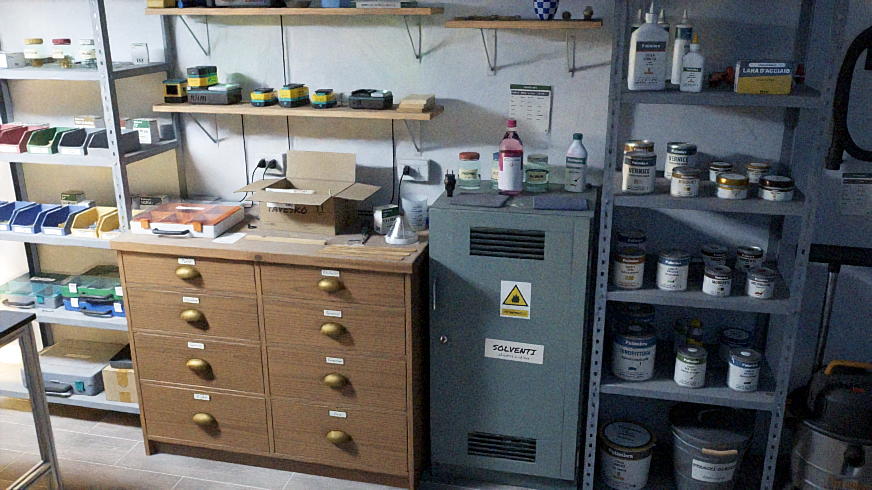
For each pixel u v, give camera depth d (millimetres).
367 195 2726
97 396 3174
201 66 2878
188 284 2695
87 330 3575
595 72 2682
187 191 3218
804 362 2825
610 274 2619
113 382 3106
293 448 2808
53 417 3264
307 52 2907
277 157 3032
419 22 2769
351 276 2532
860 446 2393
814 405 2489
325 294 2576
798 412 2517
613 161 2335
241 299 2662
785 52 2521
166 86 2903
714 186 2484
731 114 2619
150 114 3147
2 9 3160
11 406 3353
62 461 2955
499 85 2775
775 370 2860
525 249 2476
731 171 2677
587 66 2682
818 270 2712
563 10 2644
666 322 2901
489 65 2723
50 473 2597
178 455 2990
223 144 3111
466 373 2667
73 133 2902
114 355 3147
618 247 2517
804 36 2480
